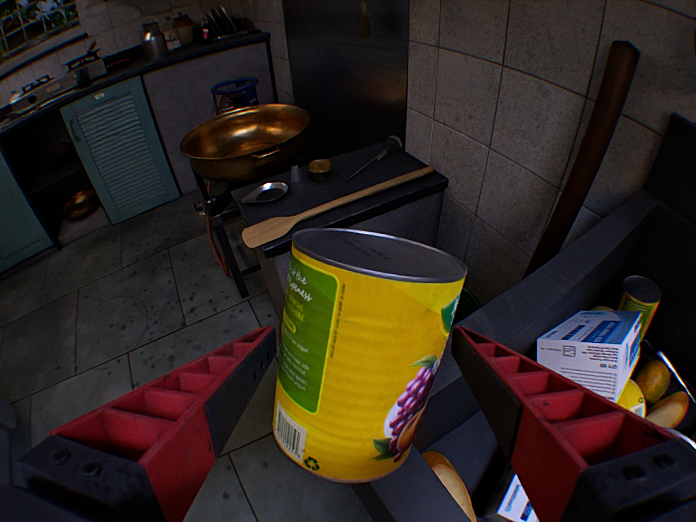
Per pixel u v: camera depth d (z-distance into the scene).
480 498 0.356
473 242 0.939
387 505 0.181
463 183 0.881
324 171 0.977
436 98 0.828
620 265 0.473
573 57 0.459
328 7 1.046
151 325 1.289
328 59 1.216
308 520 0.779
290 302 0.134
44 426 0.917
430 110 0.870
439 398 0.255
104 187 1.655
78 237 1.757
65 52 1.449
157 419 0.067
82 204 1.919
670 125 0.343
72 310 1.353
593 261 0.320
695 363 0.387
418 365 0.125
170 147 1.769
